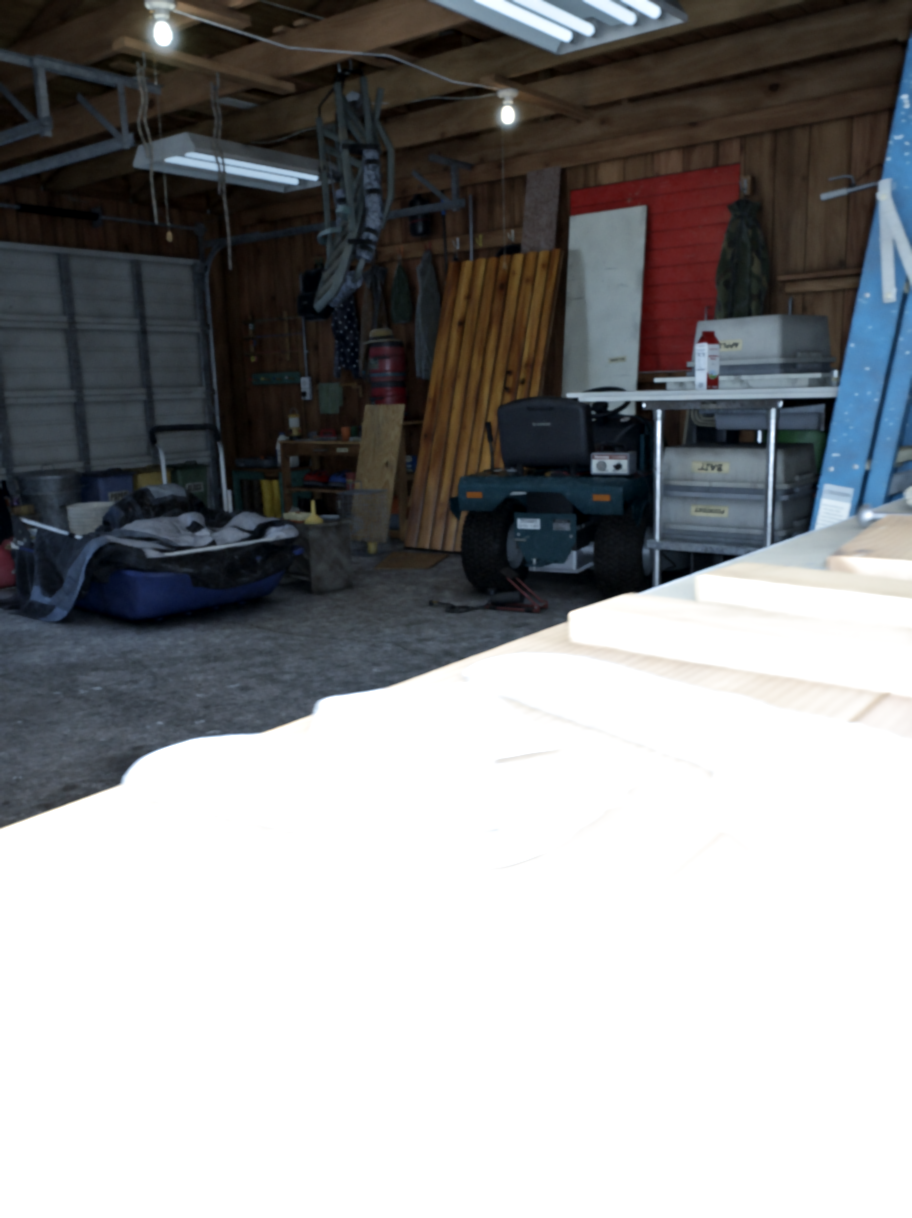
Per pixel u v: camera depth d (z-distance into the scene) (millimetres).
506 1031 247
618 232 6381
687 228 6139
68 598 5032
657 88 5301
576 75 5564
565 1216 191
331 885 322
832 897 299
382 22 4459
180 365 8442
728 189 5944
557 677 531
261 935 293
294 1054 240
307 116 5811
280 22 6602
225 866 337
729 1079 227
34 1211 196
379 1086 228
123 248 7942
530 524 5096
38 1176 205
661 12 3950
